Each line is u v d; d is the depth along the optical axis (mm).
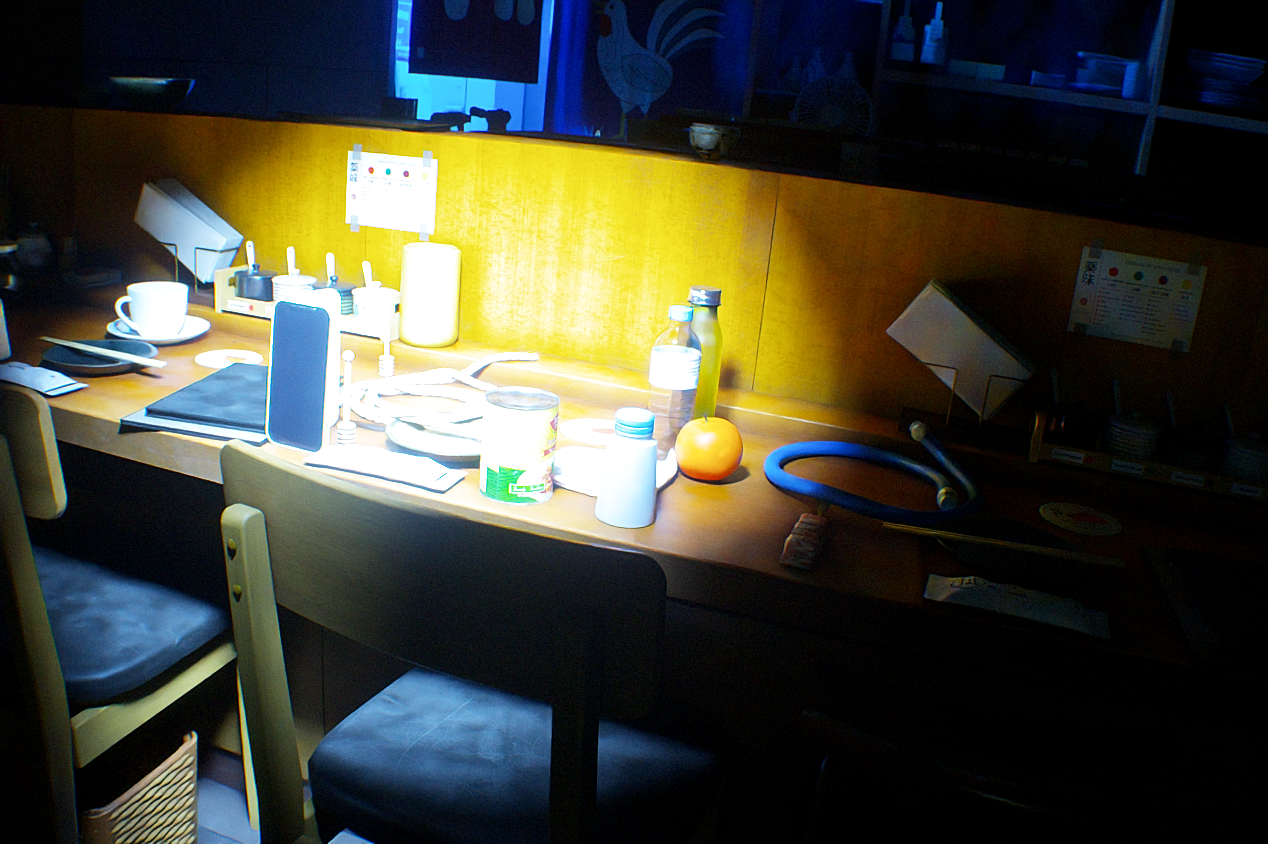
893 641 930
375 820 1017
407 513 809
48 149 1756
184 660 1328
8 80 1983
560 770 812
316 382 1114
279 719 977
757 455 1271
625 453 1007
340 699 1518
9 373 1255
